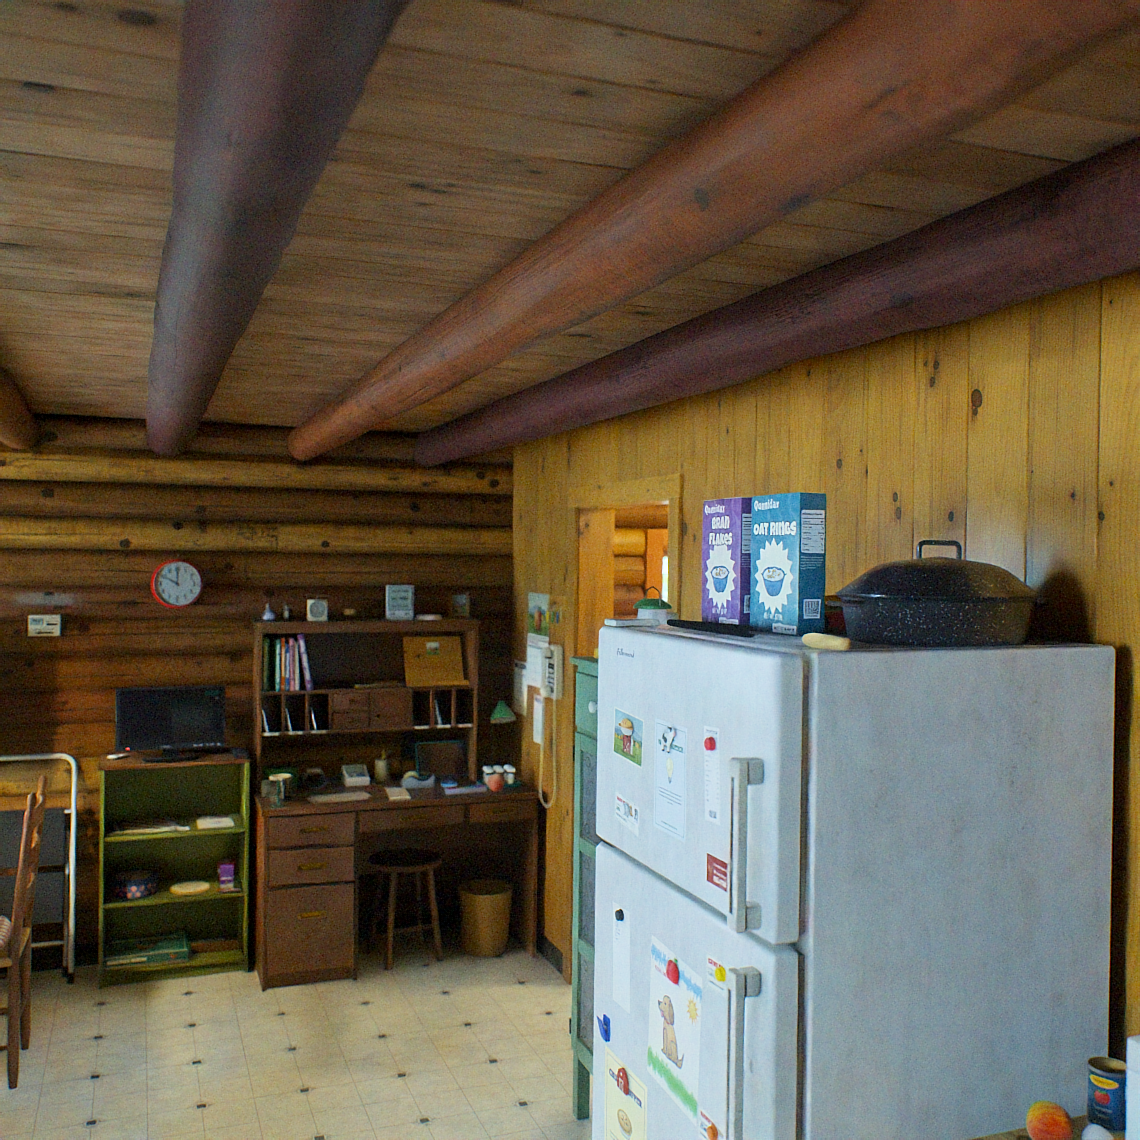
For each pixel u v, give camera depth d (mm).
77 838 4916
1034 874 2011
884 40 1052
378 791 5039
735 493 3509
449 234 2041
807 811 1859
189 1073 3932
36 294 2565
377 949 5185
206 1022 4359
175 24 1240
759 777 1844
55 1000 4553
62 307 2702
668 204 1493
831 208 1864
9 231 2057
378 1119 3629
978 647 2005
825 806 1854
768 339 2379
